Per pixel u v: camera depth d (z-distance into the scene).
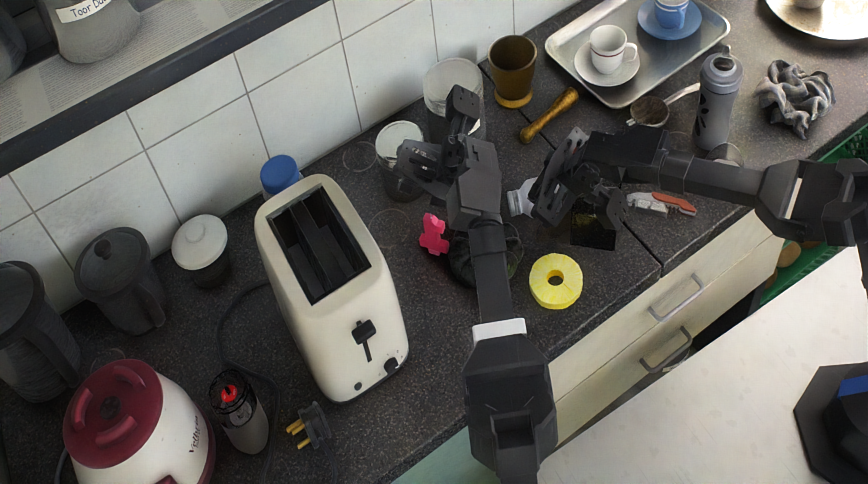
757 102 1.459
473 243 0.923
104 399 1.040
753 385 1.222
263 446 1.164
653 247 1.297
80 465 1.015
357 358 1.133
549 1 1.650
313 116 1.457
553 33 1.650
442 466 1.247
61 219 1.275
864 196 0.907
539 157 1.448
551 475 1.179
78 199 1.272
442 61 1.438
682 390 1.232
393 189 1.404
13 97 0.950
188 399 1.125
